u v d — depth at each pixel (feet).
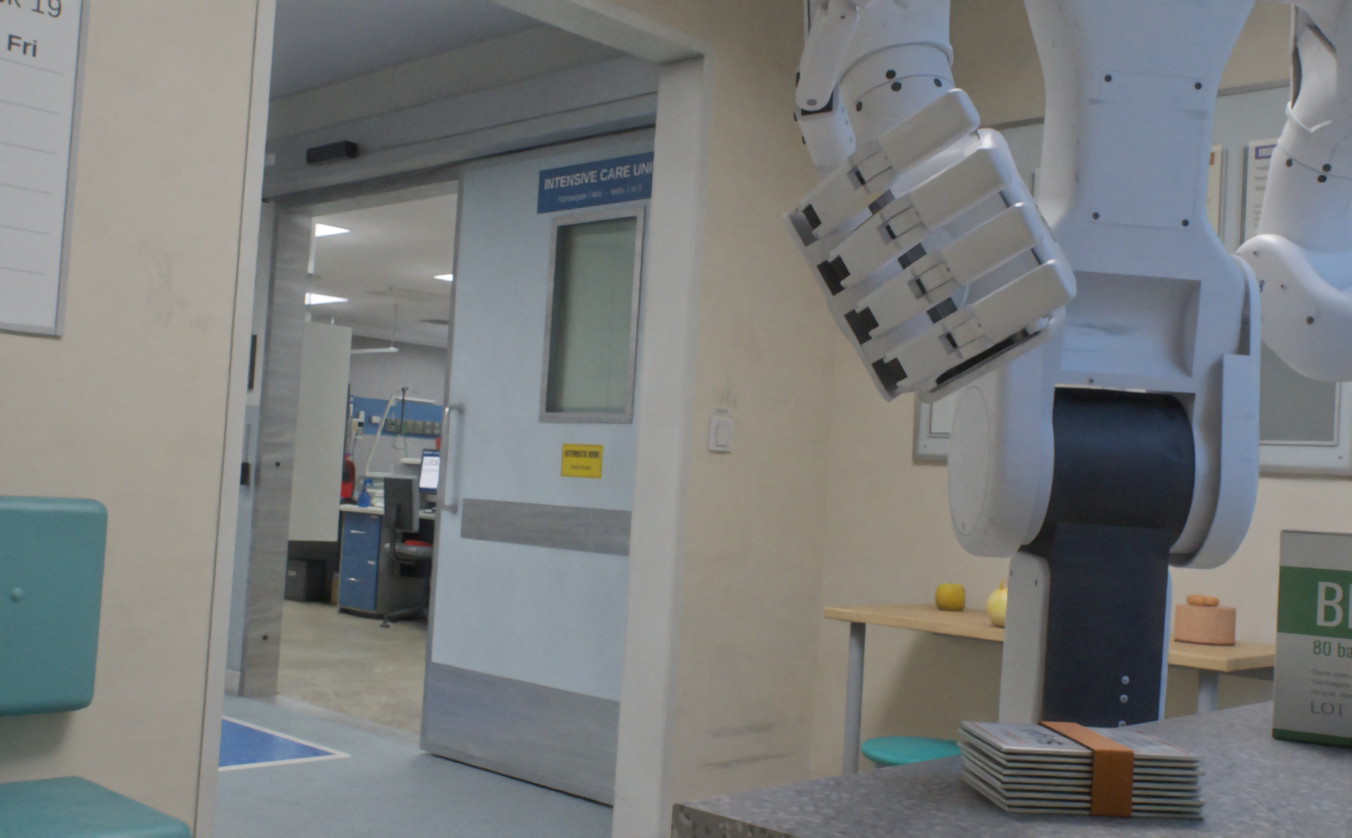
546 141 15.700
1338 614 1.856
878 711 12.429
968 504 3.864
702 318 11.760
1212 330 3.738
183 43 8.435
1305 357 4.197
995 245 1.412
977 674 11.772
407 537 31.307
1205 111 3.691
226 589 8.654
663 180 11.941
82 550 7.788
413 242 32.357
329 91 19.484
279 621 20.206
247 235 8.728
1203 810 1.390
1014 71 11.965
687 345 11.603
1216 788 1.509
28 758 7.830
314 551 35.911
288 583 34.685
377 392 52.338
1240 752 1.756
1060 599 3.743
